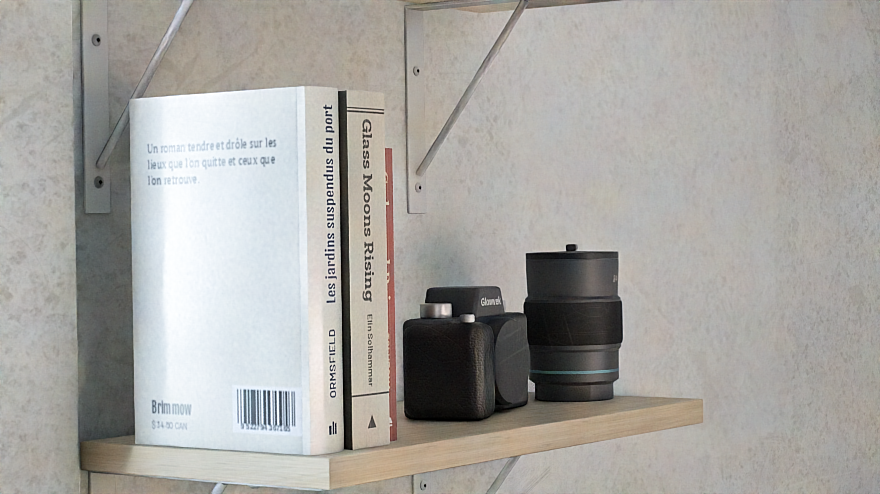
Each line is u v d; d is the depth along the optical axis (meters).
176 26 1.217
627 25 1.802
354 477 1.139
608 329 1.468
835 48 2.161
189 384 1.192
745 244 1.984
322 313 1.142
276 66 1.407
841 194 2.169
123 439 1.246
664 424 1.429
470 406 1.320
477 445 1.239
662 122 1.852
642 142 1.821
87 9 1.255
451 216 1.577
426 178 1.550
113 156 1.276
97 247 1.263
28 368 1.197
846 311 2.176
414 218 1.537
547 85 1.693
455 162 1.582
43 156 1.208
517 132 1.654
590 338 1.460
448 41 1.576
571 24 1.725
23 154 1.195
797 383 2.076
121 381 1.279
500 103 1.635
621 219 1.789
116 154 1.278
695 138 1.903
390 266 1.209
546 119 1.691
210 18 1.351
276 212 1.151
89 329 1.257
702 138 1.914
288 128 1.145
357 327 1.166
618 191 1.786
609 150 1.774
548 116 1.693
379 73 1.503
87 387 1.255
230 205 1.171
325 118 1.145
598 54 1.761
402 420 1.343
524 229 1.661
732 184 1.963
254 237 1.161
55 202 1.216
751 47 2.000
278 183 1.149
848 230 2.183
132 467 1.211
